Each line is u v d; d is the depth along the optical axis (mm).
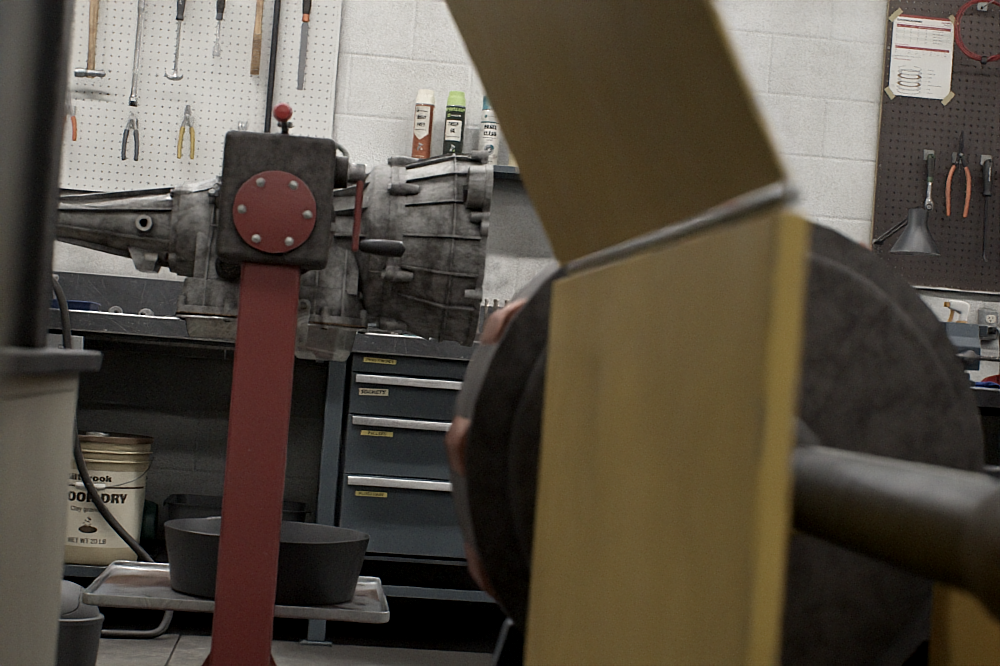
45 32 1501
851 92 6247
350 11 6073
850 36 6250
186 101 6014
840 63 6245
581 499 1274
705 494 880
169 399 5993
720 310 879
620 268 1185
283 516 5425
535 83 1267
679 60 871
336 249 3511
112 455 5122
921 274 6243
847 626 1564
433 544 5198
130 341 5834
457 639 5464
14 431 1478
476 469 1590
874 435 1569
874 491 1111
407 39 6091
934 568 1000
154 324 5093
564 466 1371
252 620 3084
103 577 3605
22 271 1496
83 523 5109
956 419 1577
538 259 6127
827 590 1562
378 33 6082
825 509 1198
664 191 1021
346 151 3615
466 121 6109
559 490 1388
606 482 1173
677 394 967
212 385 6009
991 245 6271
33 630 1674
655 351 1039
